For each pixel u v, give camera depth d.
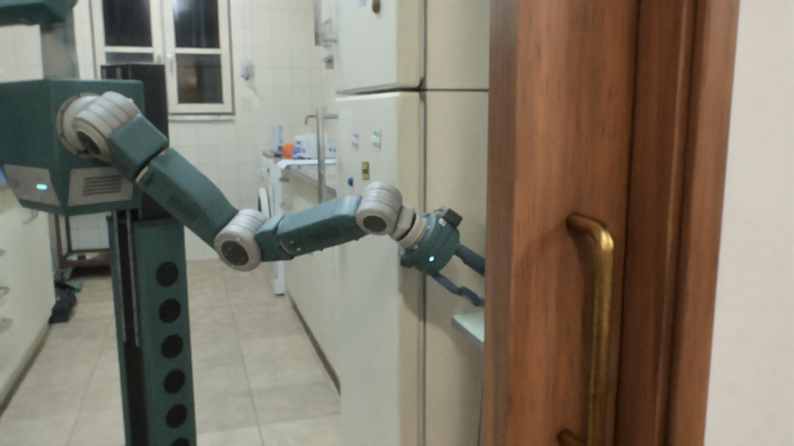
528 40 0.375
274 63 5.225
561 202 0.398
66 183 1.291
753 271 0.399
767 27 0.373
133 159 1.205
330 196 2.506
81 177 1.308
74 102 1.257
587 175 0.401
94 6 4.764
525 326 0.405
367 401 1.716
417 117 1.355
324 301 2.742
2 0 1.289
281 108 5.297
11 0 1.277
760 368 0.413
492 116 0.410
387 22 1.369
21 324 2.784
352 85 1.681
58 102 1.250
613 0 0.387
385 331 1.514
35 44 4.715
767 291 0.405
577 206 0.402
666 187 0.375
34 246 3.092
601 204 0.407
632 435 0.417
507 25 0.384
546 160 0.391
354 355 1.830
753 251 0.396
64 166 1.273
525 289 0.401
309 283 3.076
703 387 0.386
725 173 0.366
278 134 4.276
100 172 1.333
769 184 0.392
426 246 1.124
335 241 1.186
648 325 0.396
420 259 1.138
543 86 0.382
